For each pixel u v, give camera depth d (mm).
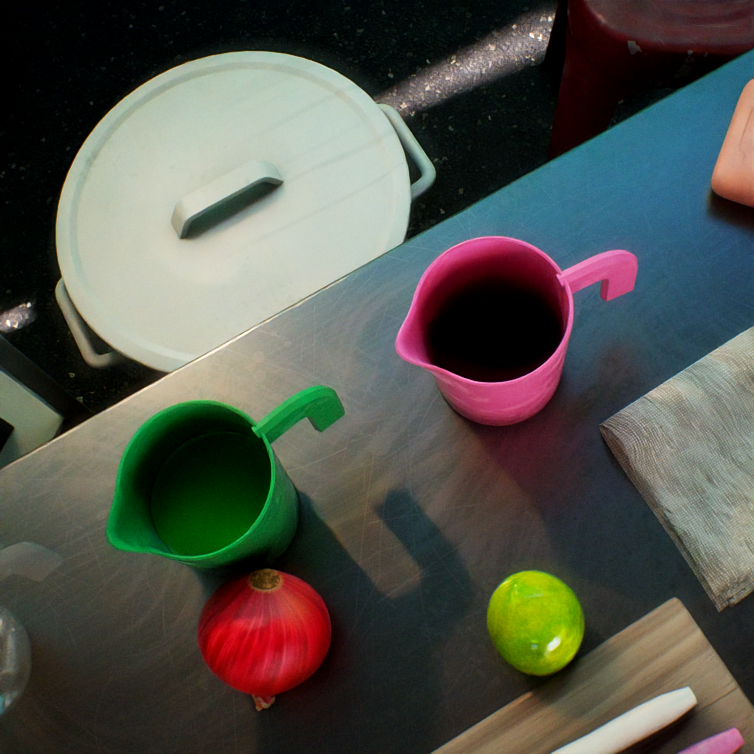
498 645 641
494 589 692
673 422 697
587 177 785
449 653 682
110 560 729
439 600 694
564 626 630
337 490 727
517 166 1694
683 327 738
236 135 1260
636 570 686
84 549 733
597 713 640
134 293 1211
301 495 729
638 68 1253
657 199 773
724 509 685
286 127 1258
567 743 637
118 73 1846
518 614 630
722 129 786
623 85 1285
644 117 796
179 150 1263
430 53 1785
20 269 1736
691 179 775
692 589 678
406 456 730
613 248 764
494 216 783
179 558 623
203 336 1184
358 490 725
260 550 665
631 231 766
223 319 1186
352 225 1208
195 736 682
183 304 1197
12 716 700
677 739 630
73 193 1265
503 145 1710
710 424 701
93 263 1232
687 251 756
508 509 709
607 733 621
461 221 785
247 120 1266
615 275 674
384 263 780
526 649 629
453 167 1707
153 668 700
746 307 737
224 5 1869
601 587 685
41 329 1695
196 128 1271
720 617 670
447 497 717
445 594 695
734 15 1225
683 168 779
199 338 1184
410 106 1755
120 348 1190
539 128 1713
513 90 1742
